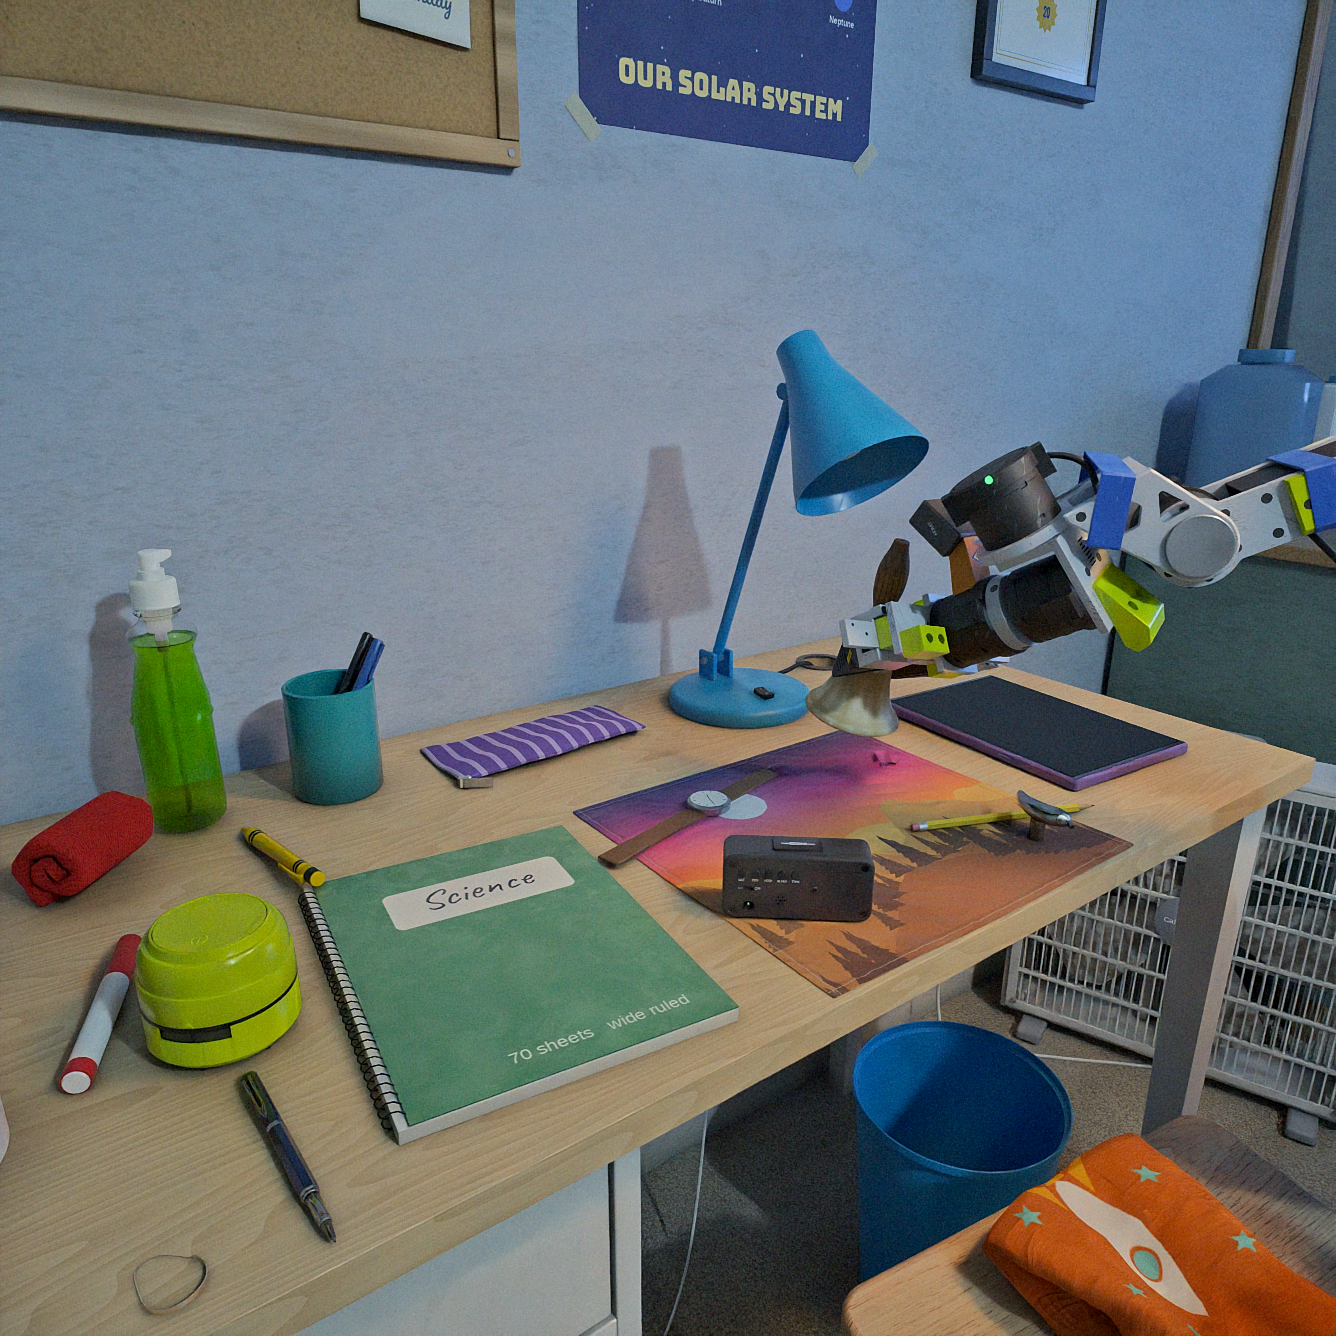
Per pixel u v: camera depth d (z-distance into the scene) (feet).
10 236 2.458
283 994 1.854
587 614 3.753
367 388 3.062
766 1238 4.353
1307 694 5.160
